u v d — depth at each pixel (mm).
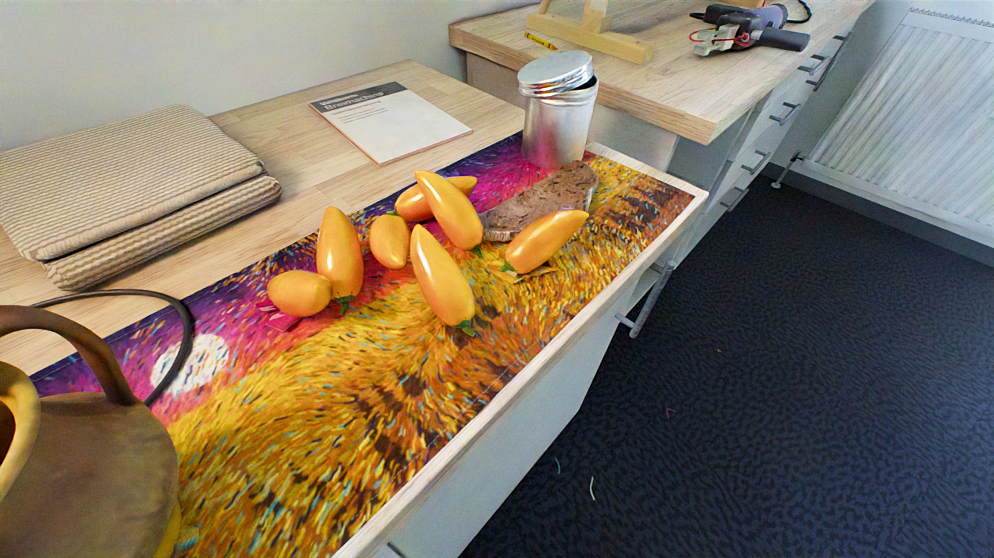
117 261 337
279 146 508
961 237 1581
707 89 603
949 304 1414
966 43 1262
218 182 383
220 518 229
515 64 703
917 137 1454
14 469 129
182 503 233
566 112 441
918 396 1156
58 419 161
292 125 547
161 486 175
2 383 143
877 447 1047
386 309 336
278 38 567
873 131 1527
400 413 277
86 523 152
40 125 442
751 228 1658
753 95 608
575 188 446
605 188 477
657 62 674
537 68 448
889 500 959
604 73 628
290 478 245
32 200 346
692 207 461
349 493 241
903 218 1673
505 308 345
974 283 1495
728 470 989
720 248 1562
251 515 231
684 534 890
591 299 356
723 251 1551
